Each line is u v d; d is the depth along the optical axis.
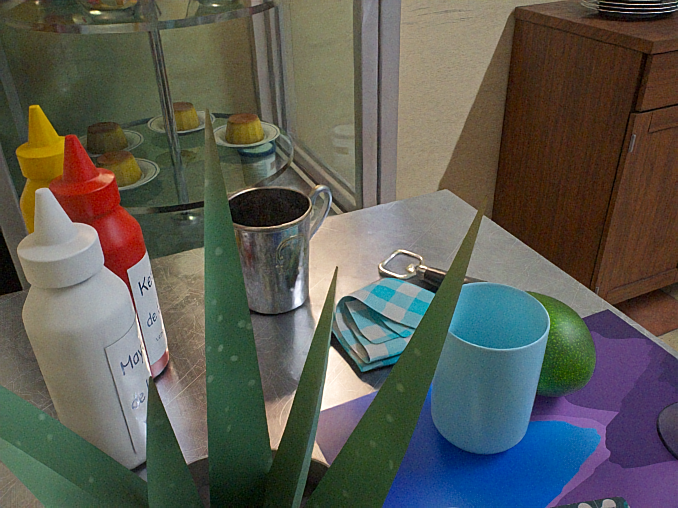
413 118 1.761
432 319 0.164
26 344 0.533
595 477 0.402
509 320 0.421
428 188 1.907
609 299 1.759
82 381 0.365
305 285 0.563
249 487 0.250
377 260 0.634
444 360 0.384
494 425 0.389
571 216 1.718
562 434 0.433
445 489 0.397
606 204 1.590
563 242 1.774
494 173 1.993
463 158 1.909
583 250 1.707
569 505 0.384
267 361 0.507
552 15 1.601
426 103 1.755
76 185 0.406
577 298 0.570
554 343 0.426
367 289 0.534
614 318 0.542
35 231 0.339
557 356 0.424
